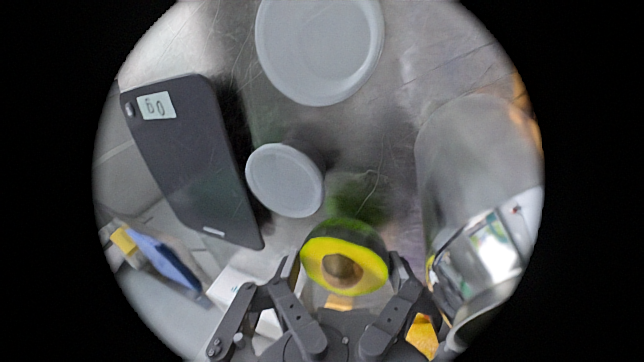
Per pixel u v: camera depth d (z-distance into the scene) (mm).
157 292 518
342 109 136
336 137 149
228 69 147
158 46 155
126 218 483
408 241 182
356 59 116
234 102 163
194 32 138
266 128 166
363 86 123
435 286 51
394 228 179
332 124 145
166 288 531
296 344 90
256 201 227
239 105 163
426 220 67
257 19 120
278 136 167
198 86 144
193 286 473
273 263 299
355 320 102
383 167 150
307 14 110
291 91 141
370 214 180
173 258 428
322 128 149
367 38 108
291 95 143
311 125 151
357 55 115
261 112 159
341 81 126
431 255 54
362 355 78
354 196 175
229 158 176
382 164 149
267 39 126
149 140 208
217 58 145
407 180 149
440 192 62
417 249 184
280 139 168
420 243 179
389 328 89
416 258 191
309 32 116
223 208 227
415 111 121
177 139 188
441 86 108
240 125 174
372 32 105
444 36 94
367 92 125
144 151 225
